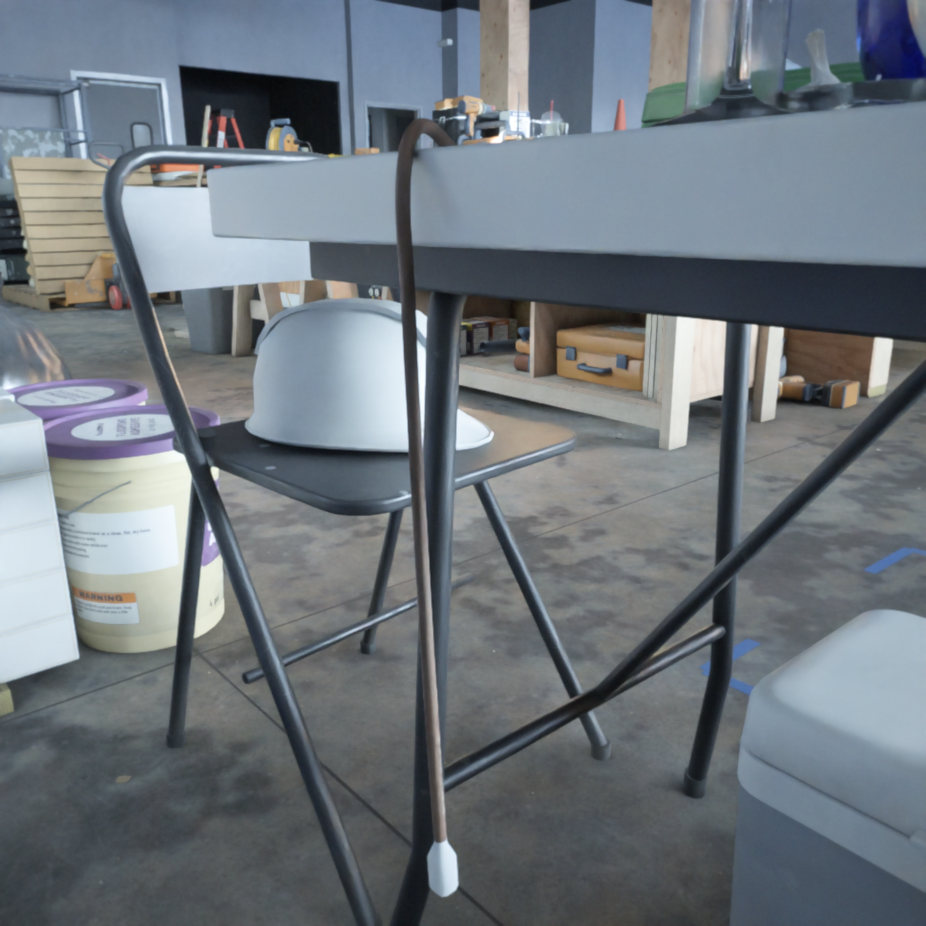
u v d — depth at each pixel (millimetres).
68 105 8812
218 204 566
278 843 991
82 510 1337
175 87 9468
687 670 1354
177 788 1087
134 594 1387
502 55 6754
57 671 1368
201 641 1459
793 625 1497
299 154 1127
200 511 986
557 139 334
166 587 1405
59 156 8150
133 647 1418
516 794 1071
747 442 2662
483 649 1424
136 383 1771
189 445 917
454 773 696
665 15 5594
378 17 11113
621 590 1640
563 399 2880
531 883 929
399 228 396
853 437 570
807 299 328
